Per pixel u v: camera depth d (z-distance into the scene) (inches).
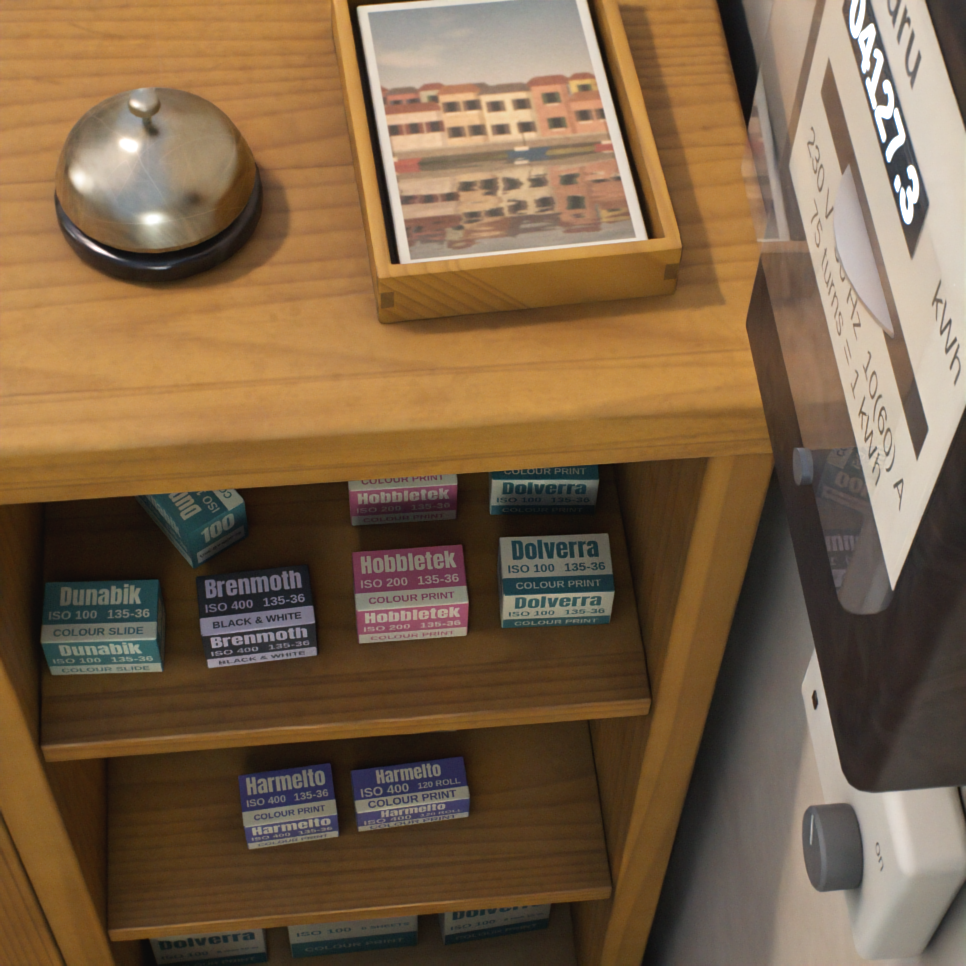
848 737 19.93
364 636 41.58
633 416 30.95
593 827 50.87
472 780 51.46
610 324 31.68
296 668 41.48
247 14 35.11
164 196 30.75
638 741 43.92
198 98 31.88
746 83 37.66
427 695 41.25
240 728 40.69
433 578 41.12
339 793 51.12
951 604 17.06
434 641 41.94
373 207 31.26
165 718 40.75
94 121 31.32
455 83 33.31
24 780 40.92
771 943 40.99
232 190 31.34
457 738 52.09
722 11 39.32
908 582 17.46
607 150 32.62
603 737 49.86
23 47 34.48
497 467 31.74
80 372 30.80
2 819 42.70
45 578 42.43
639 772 44.11
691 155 33.69
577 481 42.65
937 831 26.97
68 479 30.76
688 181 33.37
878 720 19.08
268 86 34.19
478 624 42.20
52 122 33.57
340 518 43.50
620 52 33.29
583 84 33.40
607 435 31.30
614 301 31.94
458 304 31.40
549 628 42.21
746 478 34.11
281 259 32.15
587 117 33.00
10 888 45.67
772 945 40.90
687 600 37.49
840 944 35.09
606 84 33.43
